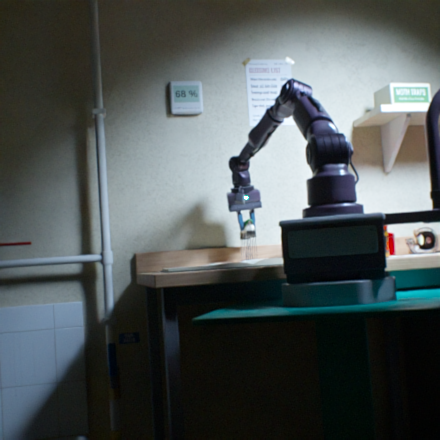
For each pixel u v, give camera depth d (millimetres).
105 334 1851
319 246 1266
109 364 1758
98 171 1833
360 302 1223
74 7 1909
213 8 1996
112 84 1914
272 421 1929
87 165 1880
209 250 1914
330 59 2061
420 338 1917
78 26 1907
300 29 2049
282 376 1946
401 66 2110
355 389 1277
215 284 1455
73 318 1825
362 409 1272
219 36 1993
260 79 2007
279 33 2033
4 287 1806
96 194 1878
